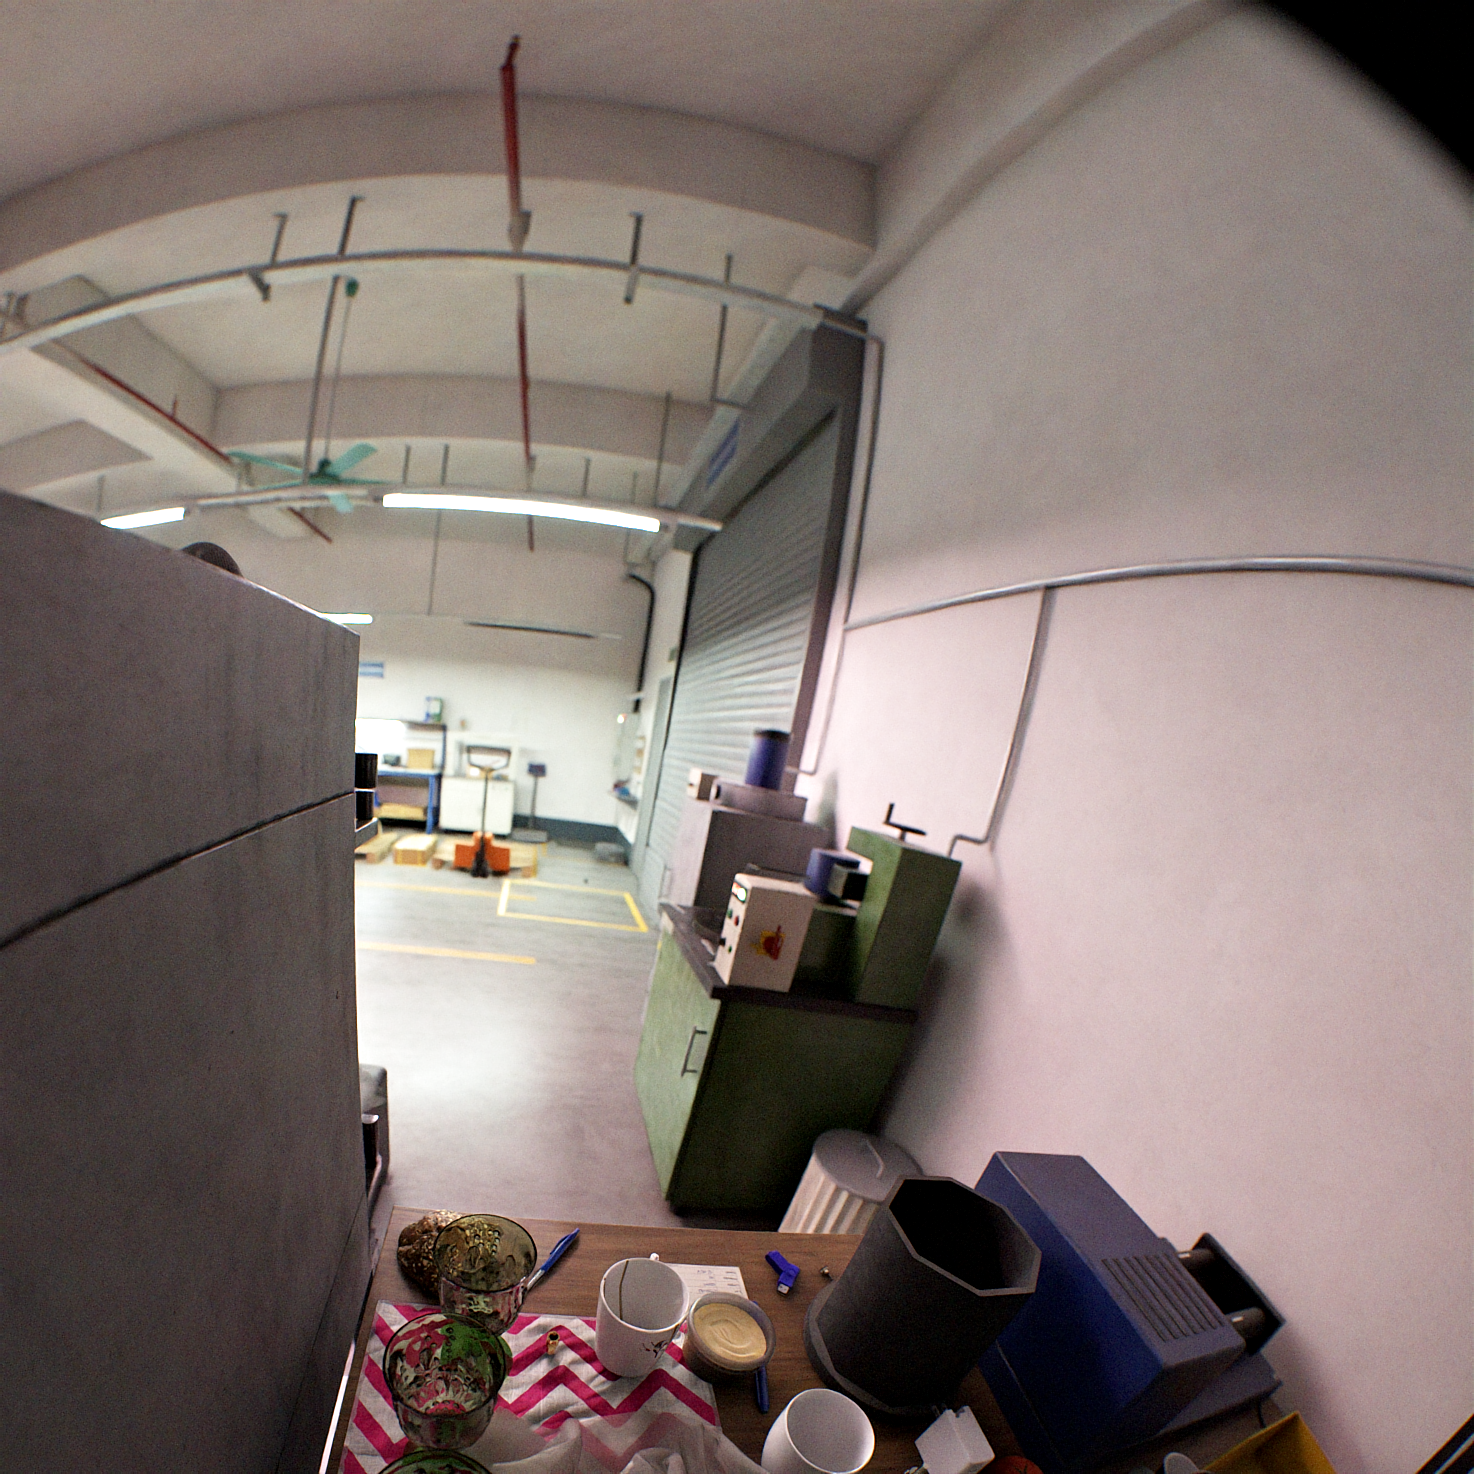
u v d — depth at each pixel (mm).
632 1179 2130
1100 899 1020
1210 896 748
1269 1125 623
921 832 1464
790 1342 633
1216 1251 624
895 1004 1585
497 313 2566
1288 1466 368
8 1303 174
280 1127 472
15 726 151
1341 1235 464
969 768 1443
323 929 532
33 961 184
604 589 6652
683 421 3639
